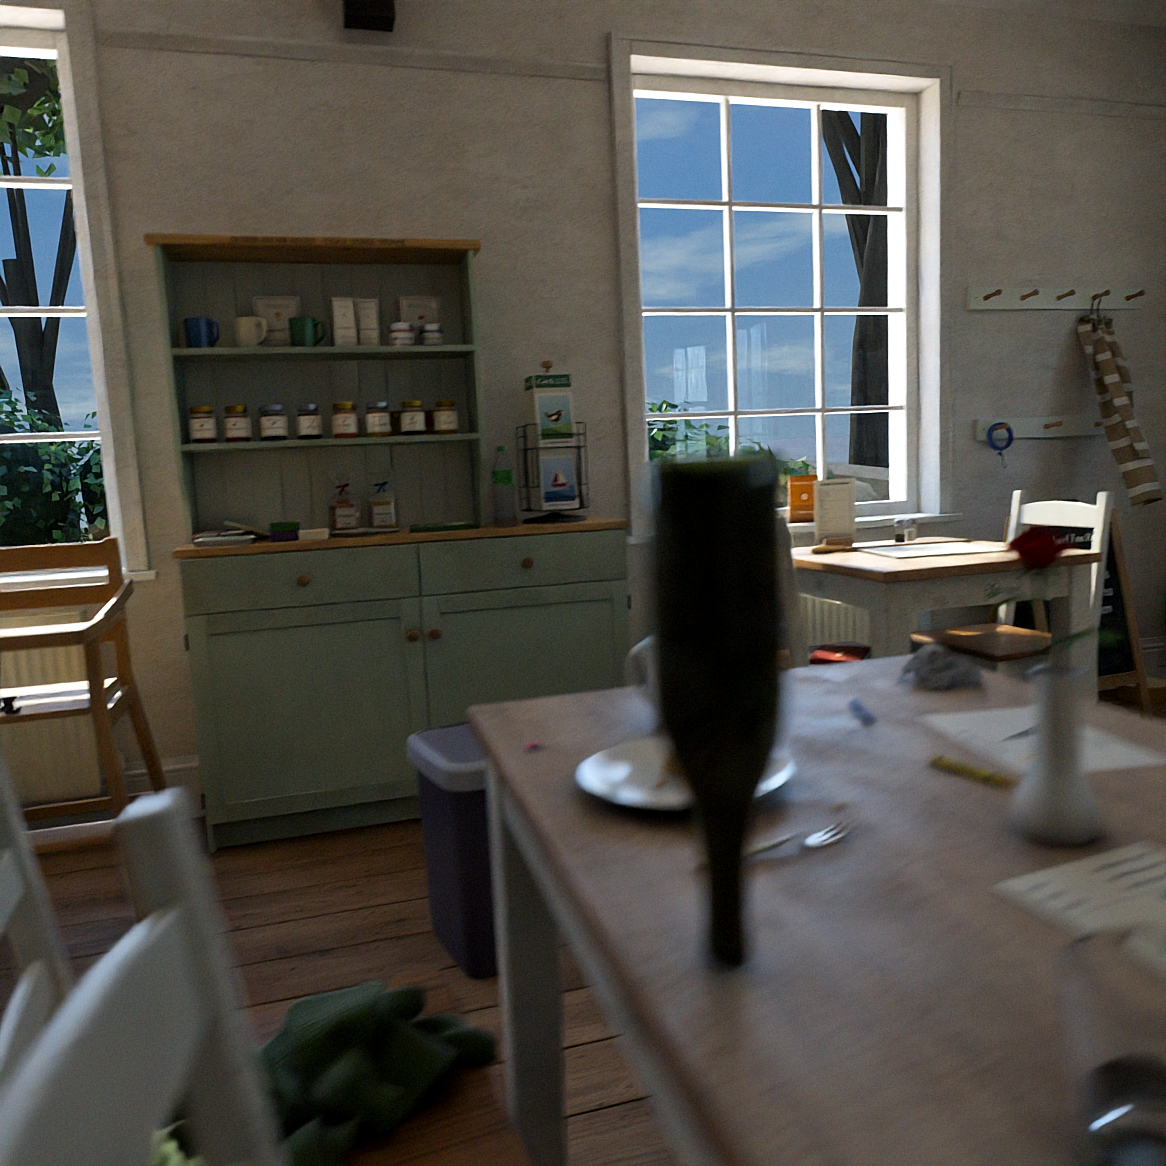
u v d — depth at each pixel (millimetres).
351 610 2646
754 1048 474
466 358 2966
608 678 2896
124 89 2659
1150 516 3872
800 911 614
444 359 2982
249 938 2127
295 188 2814
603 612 2868
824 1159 397
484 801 1858
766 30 3175
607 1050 1657
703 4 3104
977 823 743
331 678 2658
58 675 2675
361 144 2853
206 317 2773
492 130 2957
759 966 550
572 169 3042
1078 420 3693
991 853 687
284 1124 810
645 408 3317
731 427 3453
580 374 3125
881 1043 473
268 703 2617
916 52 3341
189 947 440
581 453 3156
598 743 1006
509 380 3060
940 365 3488
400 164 2891
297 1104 814
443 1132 836
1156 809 754
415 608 2696
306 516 2916
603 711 1135
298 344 2706
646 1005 520
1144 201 3690
